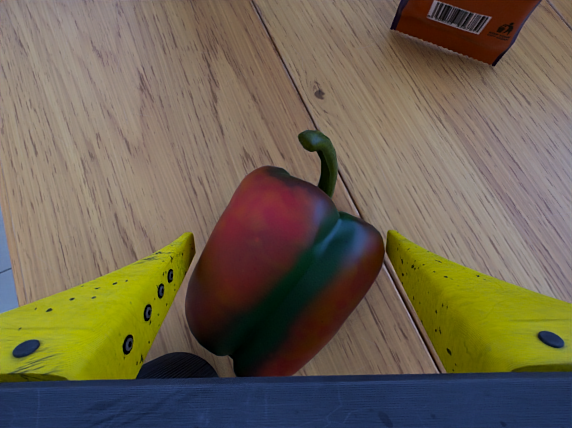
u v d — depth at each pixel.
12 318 0.075
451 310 0.083
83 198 0.194
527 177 0.192
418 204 0.189
